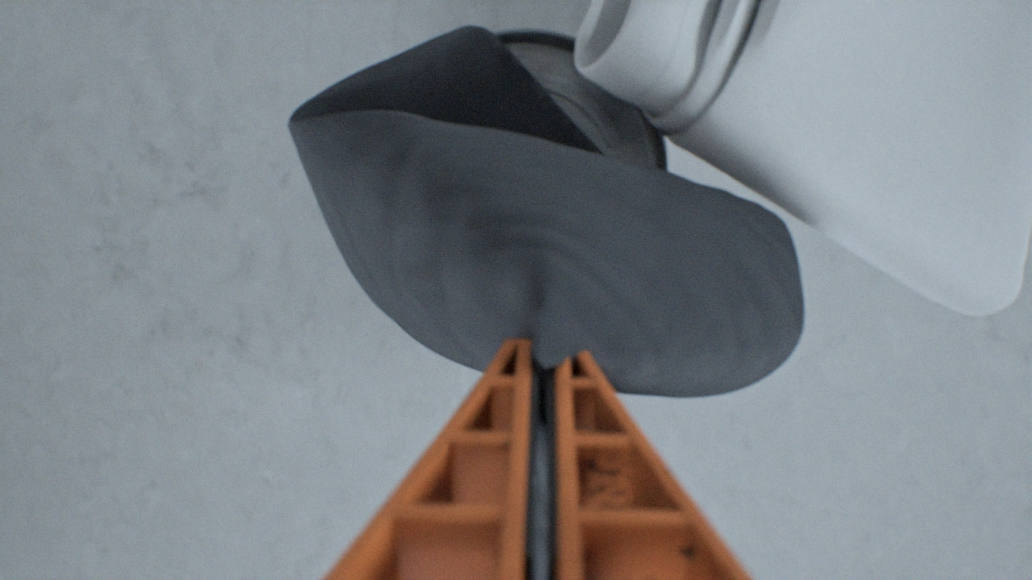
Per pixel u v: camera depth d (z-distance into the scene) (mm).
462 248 131
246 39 280
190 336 278
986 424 275
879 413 275
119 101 280
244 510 277
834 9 161
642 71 149
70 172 280
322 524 277
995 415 275
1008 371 275
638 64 148
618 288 126
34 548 278
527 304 116
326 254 278
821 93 162
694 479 275
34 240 280
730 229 159
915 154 177
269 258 279
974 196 186
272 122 280
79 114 280
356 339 278
